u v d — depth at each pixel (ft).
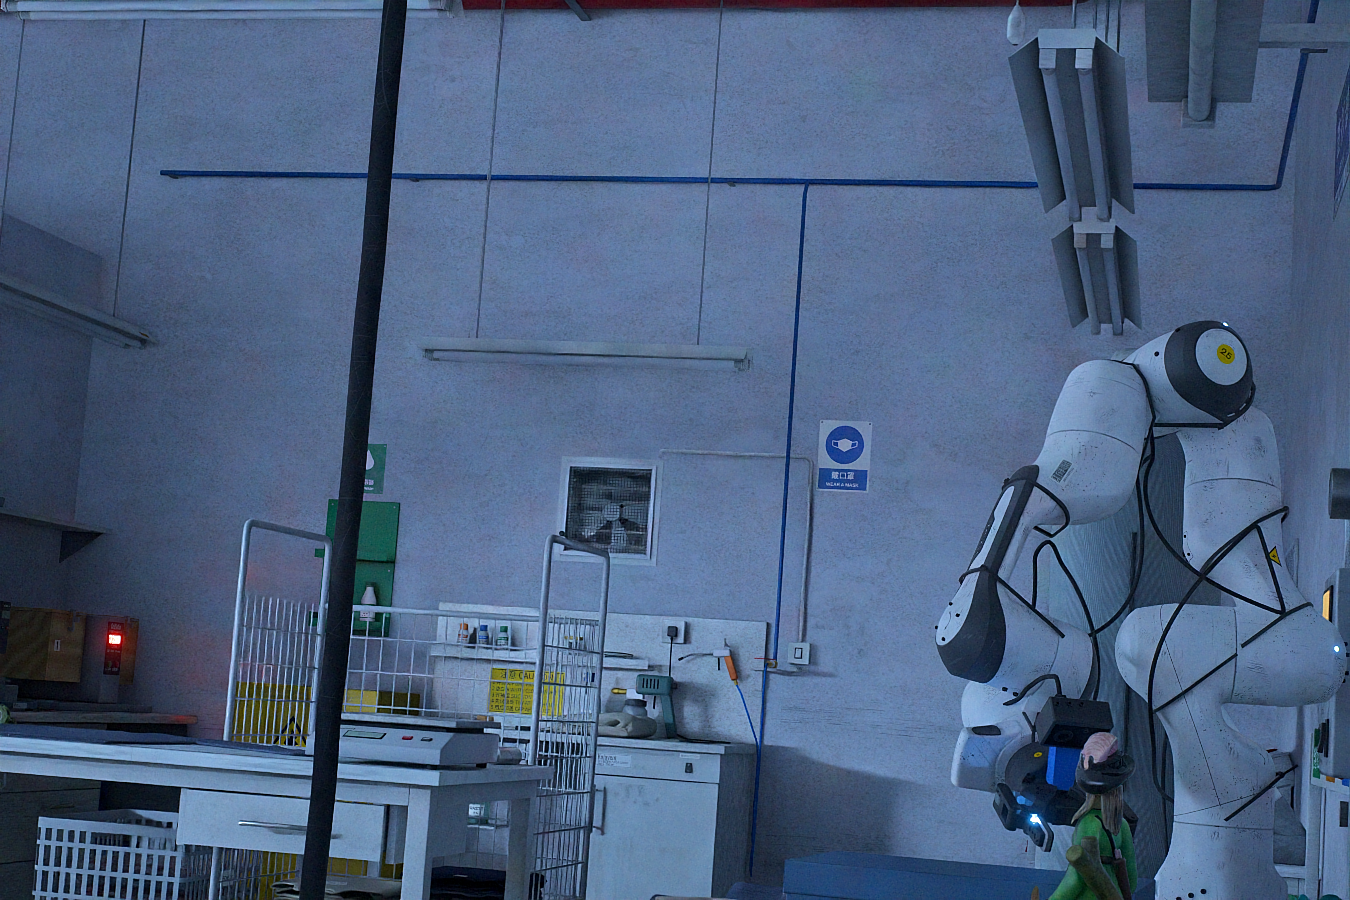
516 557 27.422
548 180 27.873
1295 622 7.942
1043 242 26.458
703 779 24.458
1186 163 26.197
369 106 28.703
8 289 24.170
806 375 26.897
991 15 26.981
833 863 5.838
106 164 29.460
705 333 27.259
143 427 28.816
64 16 18.594
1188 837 7.920
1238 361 8.032
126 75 29.572
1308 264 22.188
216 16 18.276
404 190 28.431
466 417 27.821
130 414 28.883
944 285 26.660
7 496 27.200
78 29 29.833
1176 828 7.998
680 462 27.109
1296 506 22.522
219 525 28.385
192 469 28.577
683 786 24.498
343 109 28.781
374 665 27.653
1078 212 16.625
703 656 26.650
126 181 29.358
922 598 26.211
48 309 24.826
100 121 29.567
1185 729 7.956
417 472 27.870
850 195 27.078
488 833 27.026
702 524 26.941
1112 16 26.639
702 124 27.635
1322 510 18.416
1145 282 26.117
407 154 28.490
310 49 29.006
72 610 26.260
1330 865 15.871
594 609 27.105
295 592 28.024
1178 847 7.964
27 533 27.710
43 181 29.640
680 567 26.931
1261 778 7.891
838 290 26.950
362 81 28.774
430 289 28.165
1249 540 8.051
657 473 27.143
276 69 29.079
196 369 28.756
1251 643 7.923
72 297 28.580
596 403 27.457
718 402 27.103
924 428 26.480
